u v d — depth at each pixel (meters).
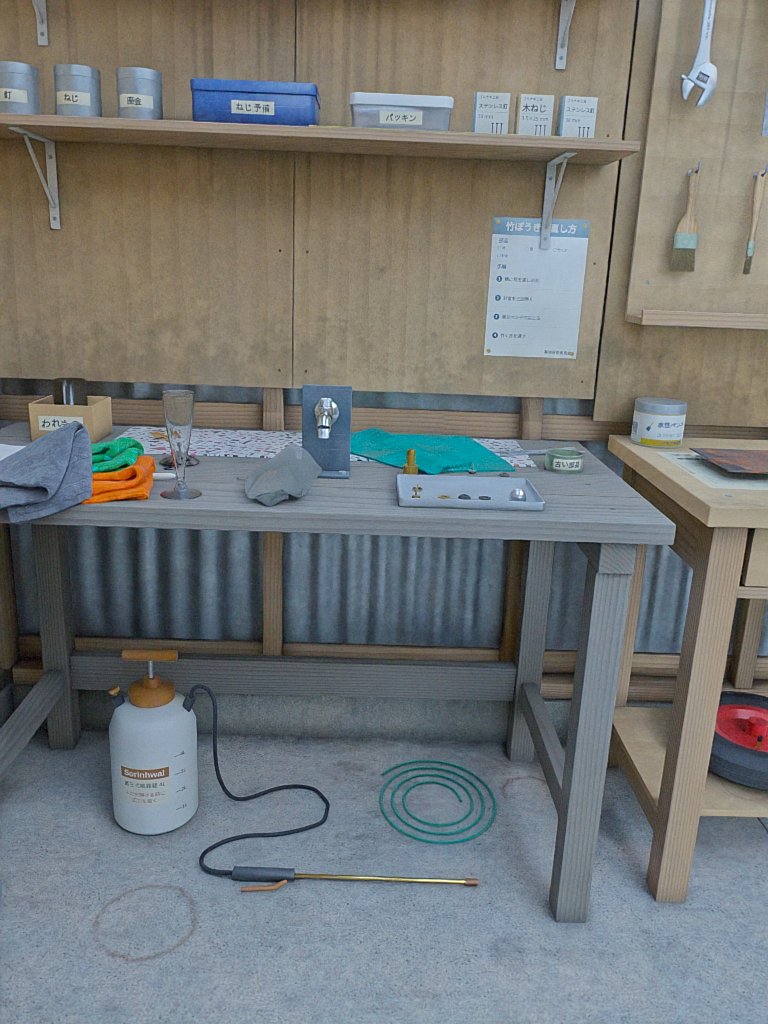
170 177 1.770
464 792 1.945
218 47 1.702
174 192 1.778
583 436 1.999
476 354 1.883
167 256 1.814
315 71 1.717
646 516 1.358
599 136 1.759
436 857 1.727
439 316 1.858
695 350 1.886
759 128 1.731
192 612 2.151
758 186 1.732
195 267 1.822
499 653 2.153
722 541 1.419
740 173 1.755
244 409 1.970
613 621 1.395
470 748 2.124
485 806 1.897
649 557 2.113
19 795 1.870
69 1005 1.353
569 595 2.154
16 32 1.689
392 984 1.417
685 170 1.751
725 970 1.473
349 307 1.850
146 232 1.800
